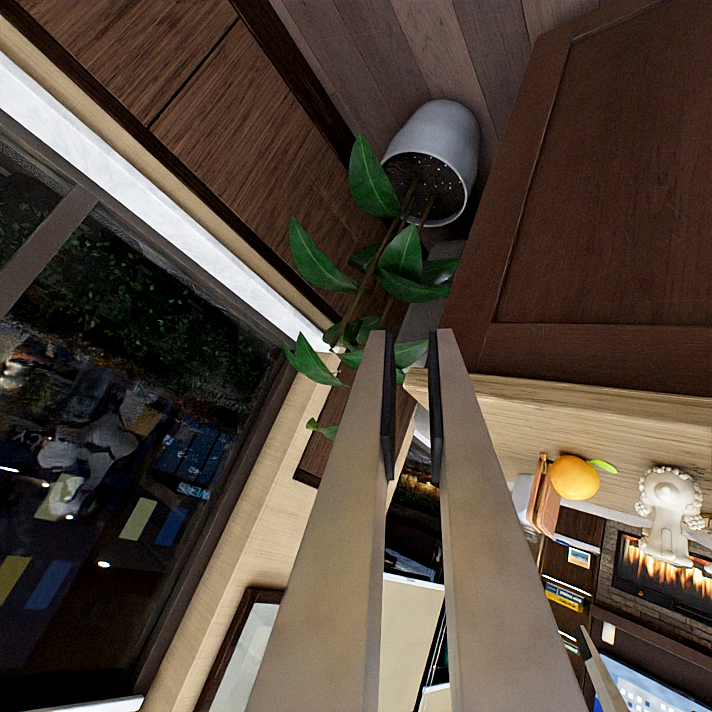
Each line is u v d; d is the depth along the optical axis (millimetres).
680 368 328
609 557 2993
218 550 1035
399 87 1004
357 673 55
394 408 104
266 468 1091
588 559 3165
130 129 726
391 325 1403
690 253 378
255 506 1041
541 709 50
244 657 997
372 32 911
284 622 61
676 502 349
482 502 69
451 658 67
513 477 687
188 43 798
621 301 393
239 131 898
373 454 79
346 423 85
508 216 533
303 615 61
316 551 67
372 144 1197
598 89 571
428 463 3079
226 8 856
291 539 1111
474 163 949
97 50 682
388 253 791
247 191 925
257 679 56
